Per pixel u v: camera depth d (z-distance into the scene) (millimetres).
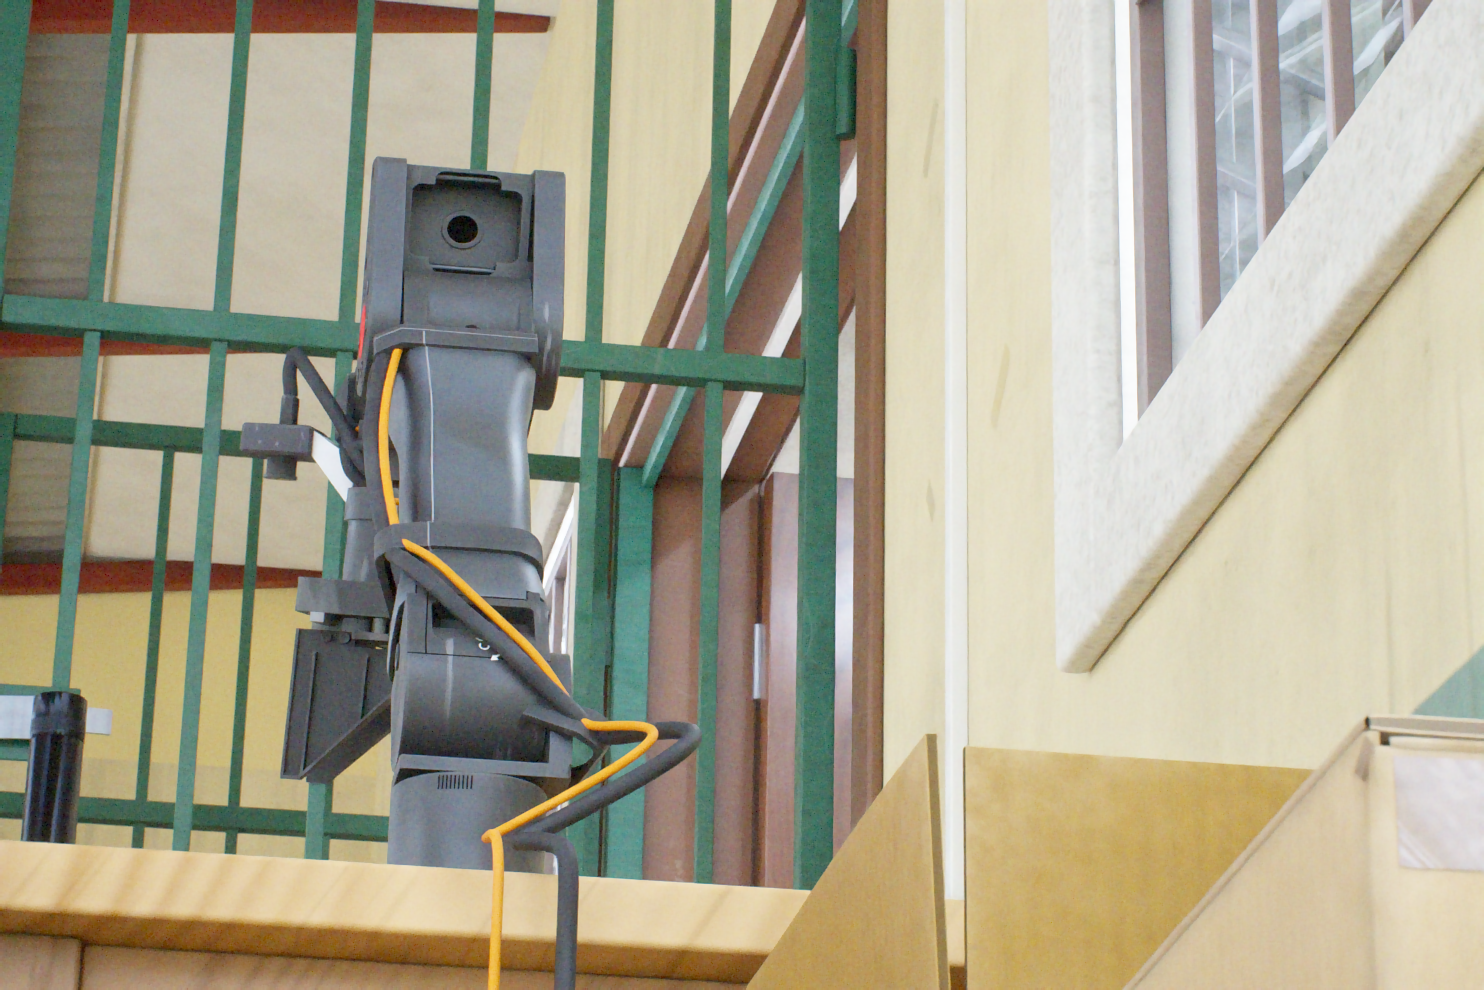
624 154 4842
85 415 3145
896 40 3234
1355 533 1973
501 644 1712
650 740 1625
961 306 2885
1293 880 810
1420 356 1901
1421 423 1891
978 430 2815
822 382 3253
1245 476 2167
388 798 7313
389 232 1934
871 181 3220
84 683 7602
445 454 1831
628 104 4846
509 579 1762
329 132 6039
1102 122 2502
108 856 1555
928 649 2913
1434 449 1870
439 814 1670
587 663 3135
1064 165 2543
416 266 1961
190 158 6123
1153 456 2272
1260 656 2111
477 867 1661
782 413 4468
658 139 4559
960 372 2865
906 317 3097
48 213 6302
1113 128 2503
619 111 4925
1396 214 1887
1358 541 1968
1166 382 2261
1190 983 886
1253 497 2148
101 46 5824
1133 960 1160
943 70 3042
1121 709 2374
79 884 1549
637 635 4535
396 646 1759
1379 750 769
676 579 4590
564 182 1967
